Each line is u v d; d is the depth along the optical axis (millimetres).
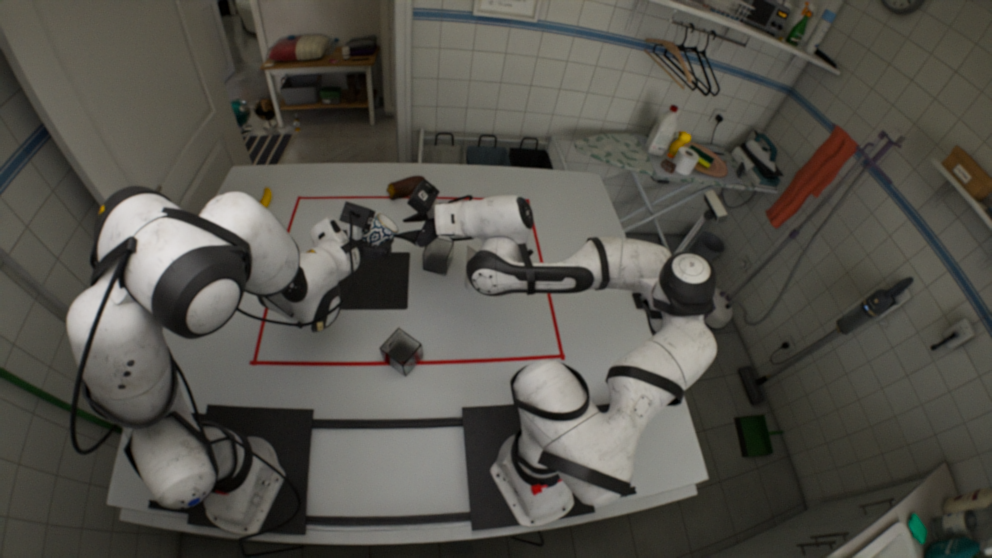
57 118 552
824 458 1557
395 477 772
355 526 690
